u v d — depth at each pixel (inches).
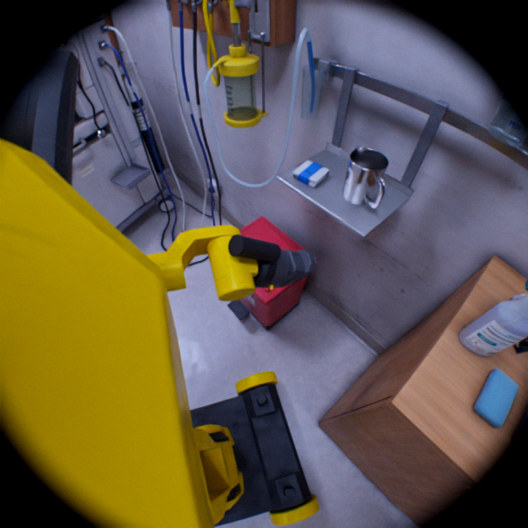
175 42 44.67
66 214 2.52
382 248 36.99
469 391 17.55
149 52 53.95
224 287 16.17
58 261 2.20
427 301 35.73
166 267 15.53
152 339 2.64
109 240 2.86
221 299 17.03
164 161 90.36
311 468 43.26
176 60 48.15
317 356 54.36
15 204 2.07
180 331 58.05
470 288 23.56
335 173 28.86
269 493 36.01
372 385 30.25
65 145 4.86
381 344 50.98
